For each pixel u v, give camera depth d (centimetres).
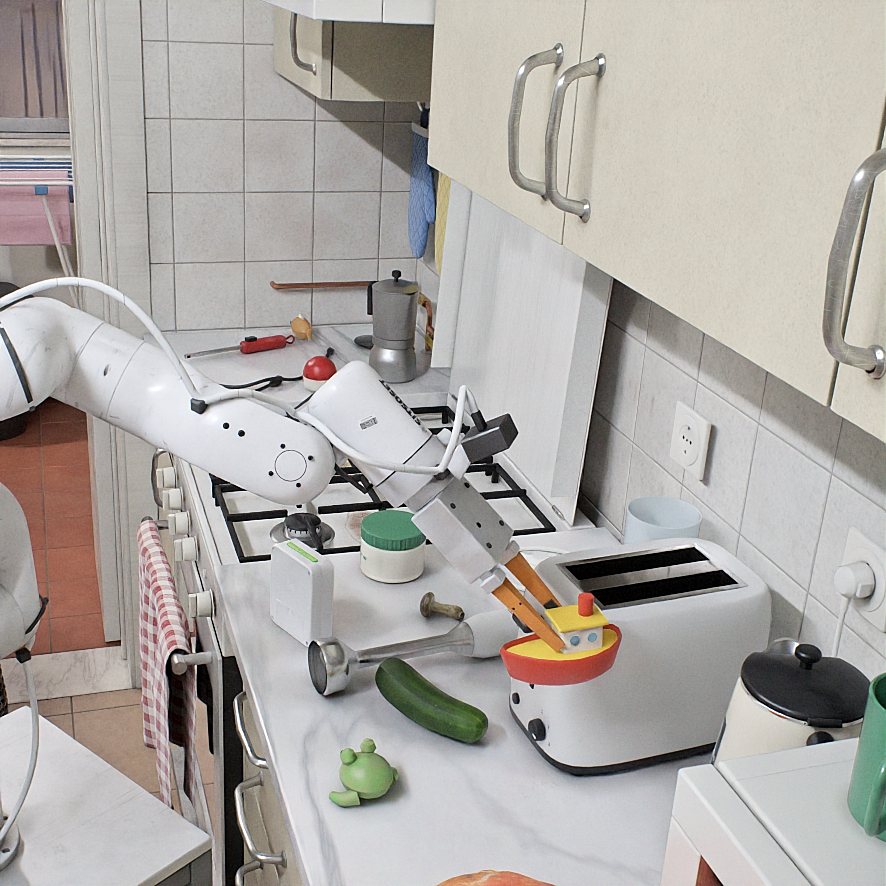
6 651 128.5
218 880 193.7
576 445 178.7
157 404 108.7
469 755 131.3
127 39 235.8
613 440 183.7
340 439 107.7
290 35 206.5
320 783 125.5
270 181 255.8
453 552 112.8
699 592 128.6
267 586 162.5
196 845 138.1
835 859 80.0
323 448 107.3
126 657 303.3
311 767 127.8
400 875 113.9
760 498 146.4
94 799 144.2
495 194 132.2
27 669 131.9
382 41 207.4
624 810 124.4
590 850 118.6
